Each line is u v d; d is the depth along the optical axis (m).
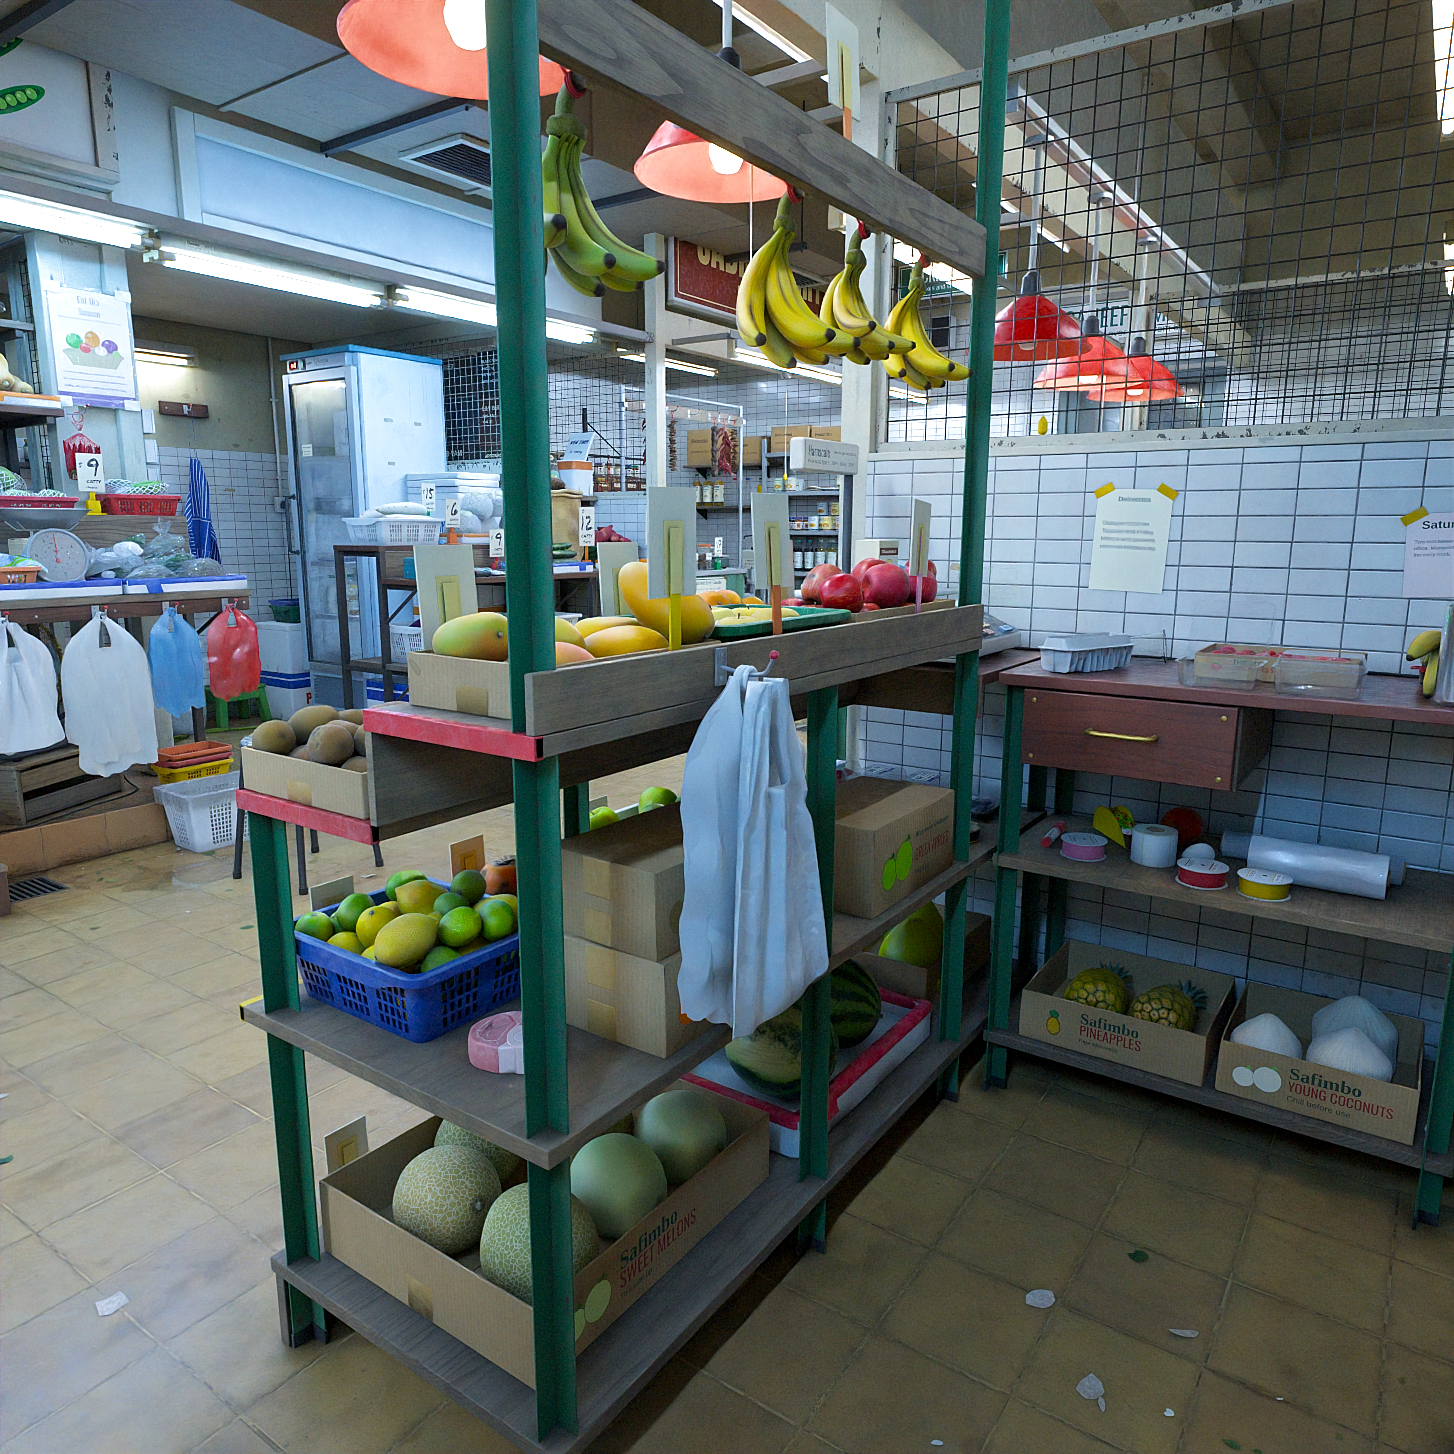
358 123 4.037
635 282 1.101
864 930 1.621
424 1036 1.260
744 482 8.664
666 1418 1.318
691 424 8.884
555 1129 1.082
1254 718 1.822
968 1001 2.195
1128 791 2.227
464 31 1.238
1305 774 2.025
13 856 3.317
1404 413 1.887
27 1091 2.074
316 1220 1.400
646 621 1.221
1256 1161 1.858
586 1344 1.263
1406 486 1.861
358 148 4.304
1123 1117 1.995
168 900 3.132
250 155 4.077
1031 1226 1.683
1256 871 1.808
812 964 1.285
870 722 2.563
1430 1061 1.954
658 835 1.336
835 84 1.357
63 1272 1.572
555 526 5.395
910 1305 1.511
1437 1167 1.646
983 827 2.180
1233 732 1.702
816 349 1.376
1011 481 2.270
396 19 1.301
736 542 8.802
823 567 1.655
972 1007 2.168
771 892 1.184
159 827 3.691
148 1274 1.569
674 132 1.590
